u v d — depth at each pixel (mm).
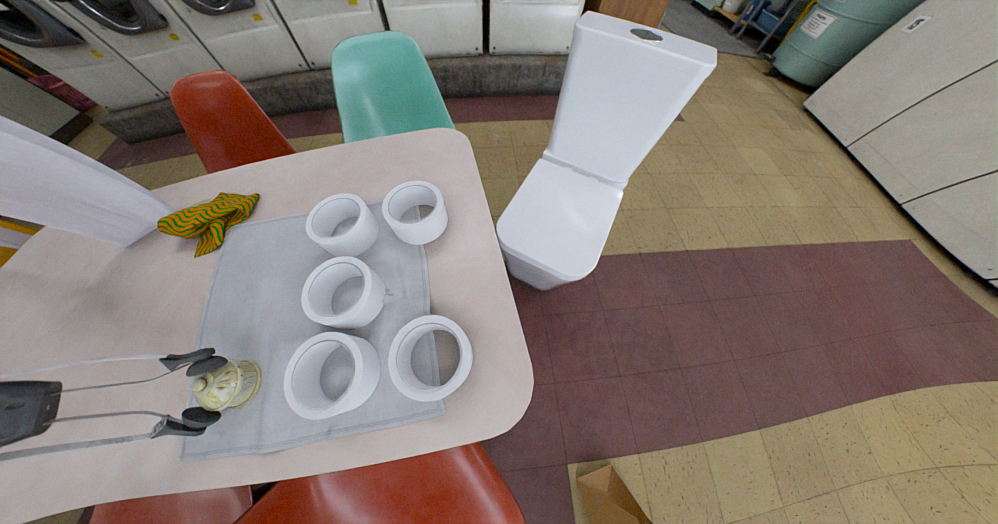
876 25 1479
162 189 450
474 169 453
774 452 823
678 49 496
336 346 304
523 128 1632
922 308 1064
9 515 223
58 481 235
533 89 1774
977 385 896
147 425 267
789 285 1130
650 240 1243
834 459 796
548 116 1694
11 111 1544
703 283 1137
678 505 770
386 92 686
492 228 395
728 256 1203
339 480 472
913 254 1221
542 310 1085
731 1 2526
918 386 897
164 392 285
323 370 302
